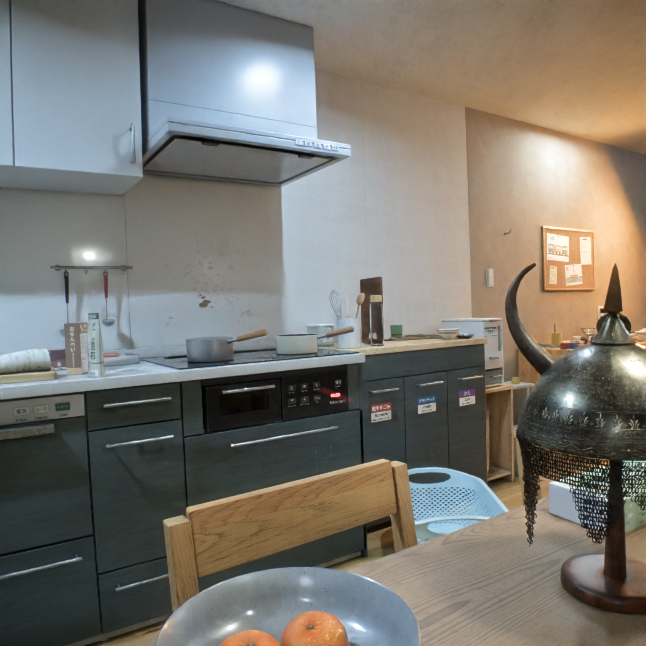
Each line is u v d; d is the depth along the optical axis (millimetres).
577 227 4062
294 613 534
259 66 2216
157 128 1875
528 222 3738
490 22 2351
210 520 709
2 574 1505
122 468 1687
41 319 2109
